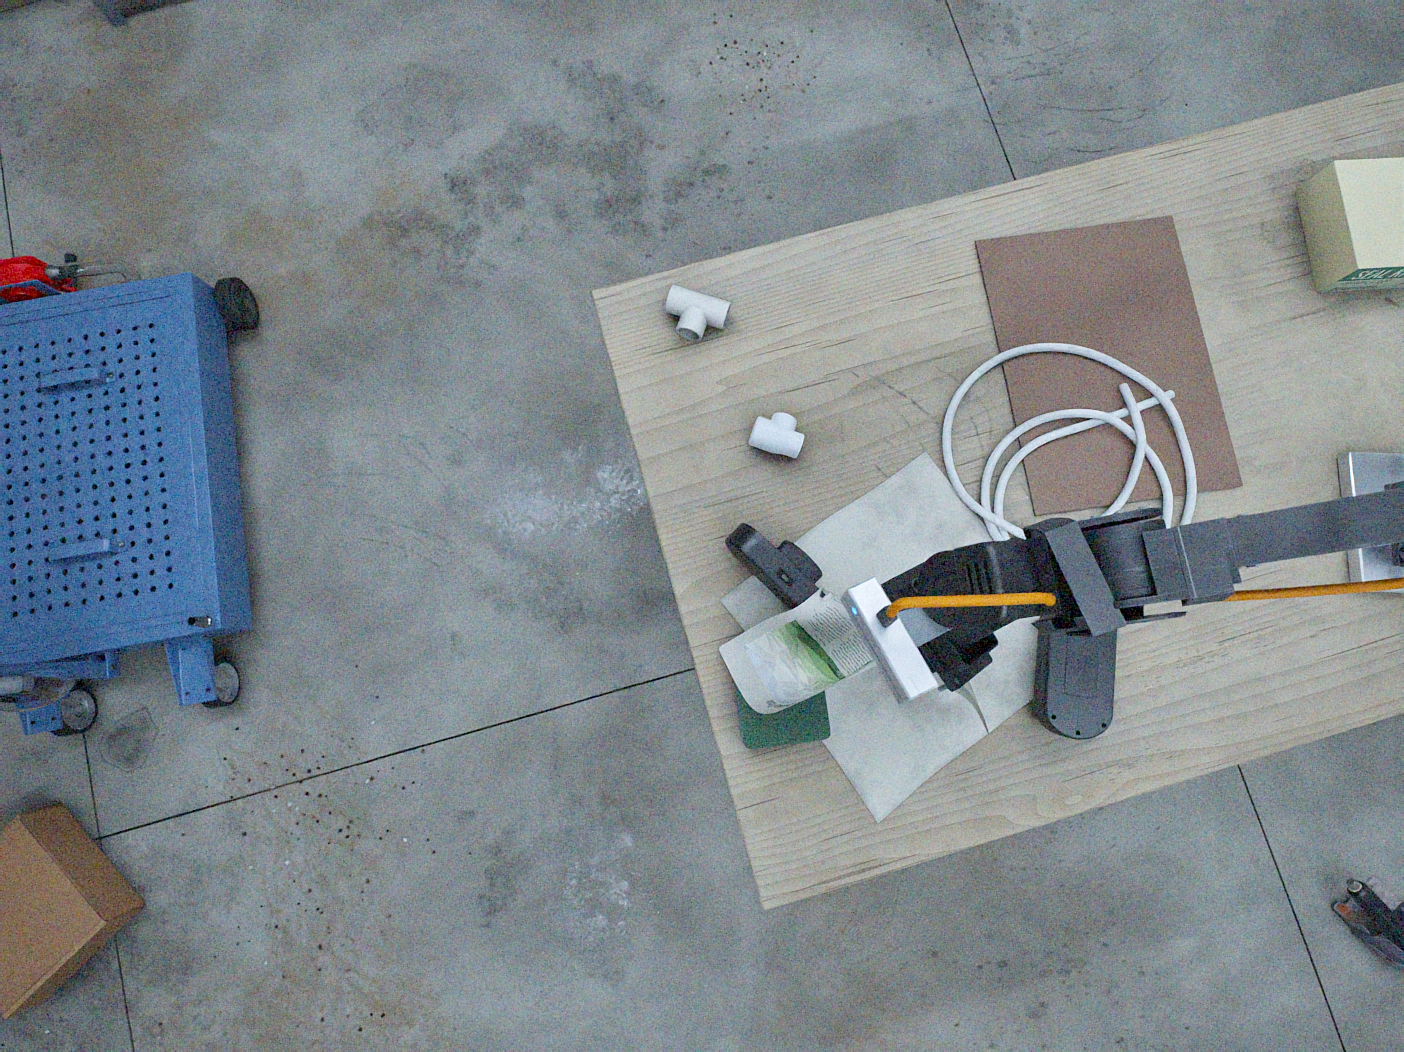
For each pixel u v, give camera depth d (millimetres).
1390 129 935
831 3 1941
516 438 1753
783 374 880
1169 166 925
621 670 1671
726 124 1884
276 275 1814
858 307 894
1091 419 861
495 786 1630
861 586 535
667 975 1572
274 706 1654
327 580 1699
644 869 1605
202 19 1925
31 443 1561
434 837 1613
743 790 806
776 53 1917
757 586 839
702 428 869
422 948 1577
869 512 853
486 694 1661
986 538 849
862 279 899
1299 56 1924
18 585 1514
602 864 1606
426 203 1846
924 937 1586
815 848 797
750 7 1938
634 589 1699
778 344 886
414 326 1795
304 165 1861
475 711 1655
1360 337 891
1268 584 844
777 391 877
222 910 1587
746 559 784
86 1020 1551
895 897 1598
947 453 855
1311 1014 1565
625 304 893
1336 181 861
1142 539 484
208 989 1562
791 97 1897
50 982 1488
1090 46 1925
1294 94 1907
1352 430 873
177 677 1536
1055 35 1930
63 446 1561
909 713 819
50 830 1540
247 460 1742
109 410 1573
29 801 1619
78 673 1427
